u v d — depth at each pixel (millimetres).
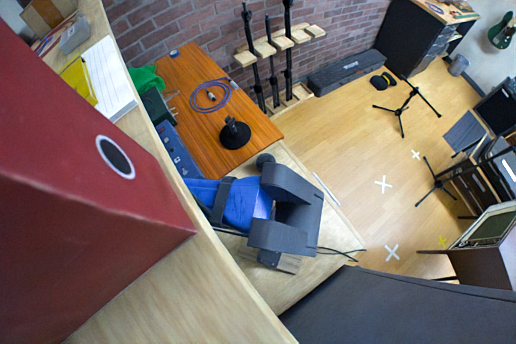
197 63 818
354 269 583
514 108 1437
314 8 1120
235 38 1038
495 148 1103
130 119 152
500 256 744
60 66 180
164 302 120
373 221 1589
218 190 207
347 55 1884
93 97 140
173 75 800
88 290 79
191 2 682
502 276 753
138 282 122
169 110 687
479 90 2022
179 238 117
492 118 1769
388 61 1927
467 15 1219
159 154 145
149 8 581
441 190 1679
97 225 54
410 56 1658
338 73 1759
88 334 108
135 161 97
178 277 125
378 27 1674
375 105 1826
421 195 1658
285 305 601
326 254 640
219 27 908
